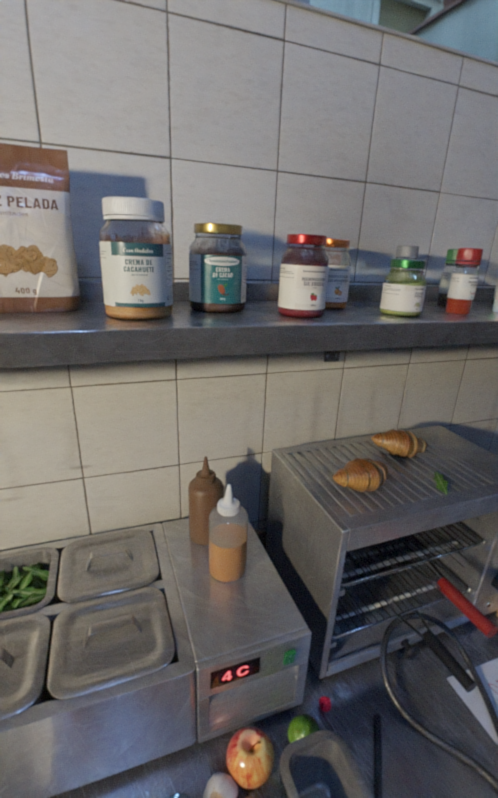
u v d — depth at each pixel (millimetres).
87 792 578
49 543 793
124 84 610
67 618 629
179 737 605
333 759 578
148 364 777
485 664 795
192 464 891
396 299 668
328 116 734
